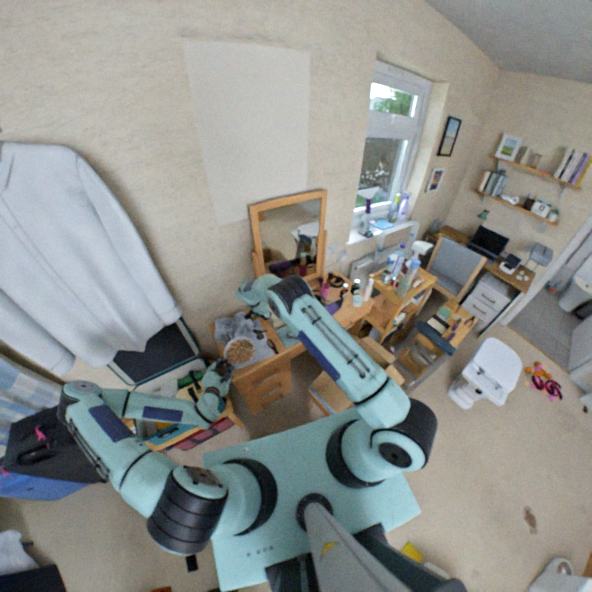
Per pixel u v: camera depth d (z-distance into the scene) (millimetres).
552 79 844
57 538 754
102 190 428
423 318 2134
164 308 749
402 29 649
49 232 408
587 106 750
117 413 457
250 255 1069
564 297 2160
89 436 322
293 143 815
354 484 416
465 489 1036
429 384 1608
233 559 329
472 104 1212
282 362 1128
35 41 232
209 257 945
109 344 734
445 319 1445
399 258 1286
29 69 263
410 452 315
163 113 523
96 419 351
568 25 344
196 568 796
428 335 1260
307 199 956
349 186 1134
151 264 623
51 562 644
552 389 1363
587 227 1078
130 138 516
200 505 261
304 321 449
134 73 413
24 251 400
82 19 260
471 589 631
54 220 411
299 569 293
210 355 1379
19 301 434
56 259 455
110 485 1061
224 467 388
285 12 469
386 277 1354
